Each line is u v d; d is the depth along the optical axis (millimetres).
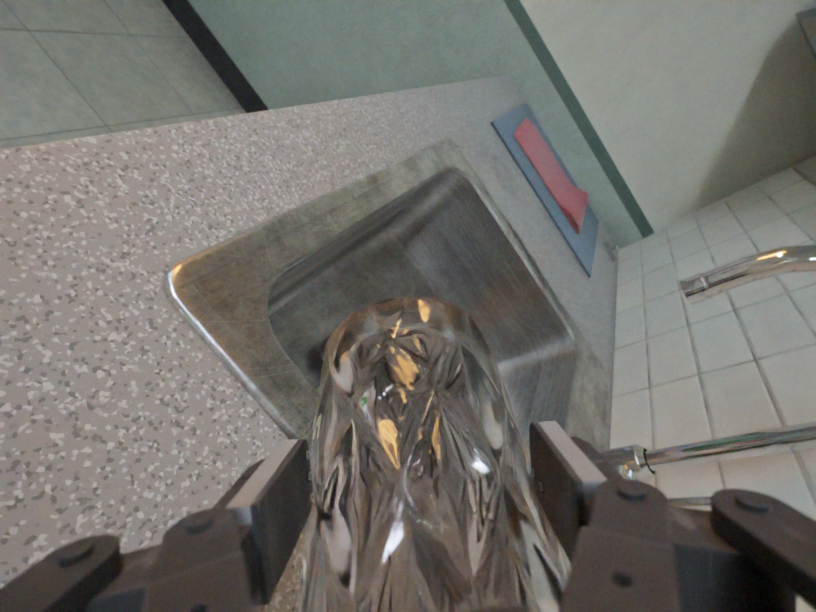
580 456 96
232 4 1447
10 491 171
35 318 199
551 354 721
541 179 938
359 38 1334
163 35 1488
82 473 190
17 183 216
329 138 428
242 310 277
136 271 241
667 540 64
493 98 936
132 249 244
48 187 225
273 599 226
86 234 230
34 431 184
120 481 198
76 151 243
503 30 1170
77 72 1205
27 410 185
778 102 1017
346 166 430
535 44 1156
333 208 384
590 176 1260
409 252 747
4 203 208
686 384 647
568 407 590
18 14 1148
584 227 1056
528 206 813
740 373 600
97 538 76
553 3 1097
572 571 53
